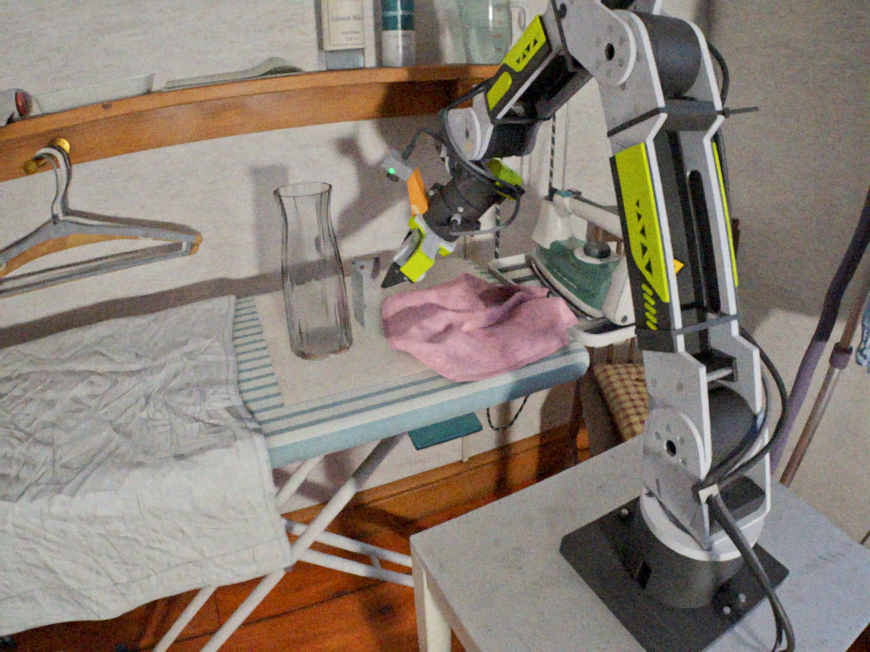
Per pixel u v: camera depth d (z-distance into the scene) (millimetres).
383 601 1240
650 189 304
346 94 882
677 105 291
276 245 977
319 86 722
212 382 594
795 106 988
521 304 720
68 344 675
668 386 329
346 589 1271
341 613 1207
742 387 327
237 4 752
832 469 1079
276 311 755
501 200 596
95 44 686
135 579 488
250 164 888
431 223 617
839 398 1041
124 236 791
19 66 648
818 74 911
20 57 642
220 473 475
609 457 510
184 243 794
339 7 724
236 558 521
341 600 1241
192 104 784
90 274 722
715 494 295
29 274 795
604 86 327
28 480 439
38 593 463
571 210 781
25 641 1037
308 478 1269
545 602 373
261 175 905
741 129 1145
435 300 740
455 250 1145
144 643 1086
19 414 533
